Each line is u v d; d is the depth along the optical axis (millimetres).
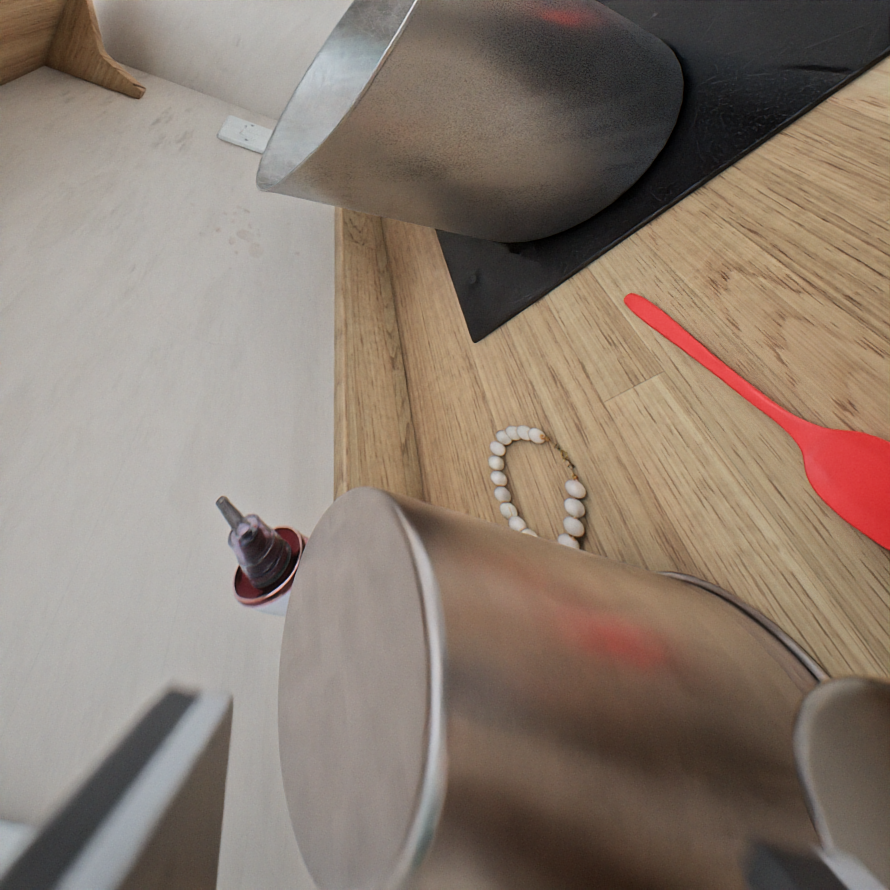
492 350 357
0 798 189
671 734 128
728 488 201
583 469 256
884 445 167
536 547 171
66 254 439
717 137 287
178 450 325
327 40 567
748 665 151
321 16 776
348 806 124
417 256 525
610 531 230
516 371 328
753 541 187
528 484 278
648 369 255
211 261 497
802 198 235
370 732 129
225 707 53
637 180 321
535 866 109
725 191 270
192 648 244
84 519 275
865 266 202
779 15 295
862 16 252
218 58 835
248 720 229
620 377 265
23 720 207
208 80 859
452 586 141
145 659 235
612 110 302
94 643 234
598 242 321
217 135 738
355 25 551
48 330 368
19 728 205
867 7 252
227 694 234
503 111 288
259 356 415
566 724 123
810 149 244
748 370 217
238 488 317
